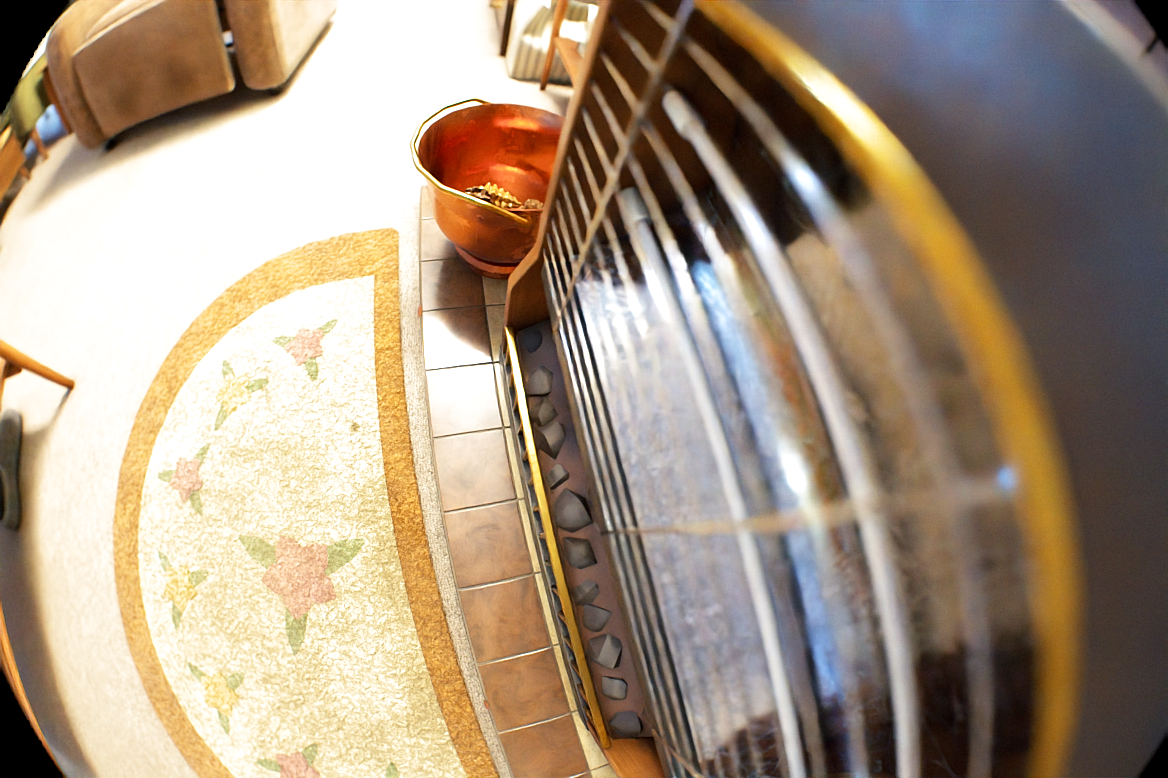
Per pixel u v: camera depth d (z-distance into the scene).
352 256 0.588
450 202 0.419
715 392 0.281
